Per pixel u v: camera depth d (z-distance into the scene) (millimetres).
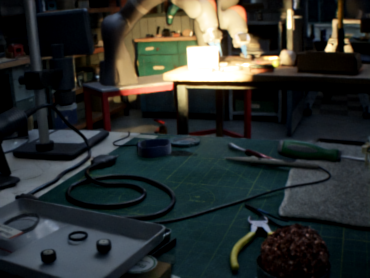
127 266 378
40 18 910
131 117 5294
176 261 485
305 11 7716
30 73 846
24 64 3570
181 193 660
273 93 4863
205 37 2518
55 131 1042
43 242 446
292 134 4083
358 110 4796
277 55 4705
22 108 3606
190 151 845
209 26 2491
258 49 4441
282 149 741
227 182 682
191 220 574
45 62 3766
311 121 4477
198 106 4818
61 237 453
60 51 911
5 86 3496
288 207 565
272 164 716
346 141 2467
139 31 5381
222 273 452
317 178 643
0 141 755
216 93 3001
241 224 548
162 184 682
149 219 589
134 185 692
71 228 470
